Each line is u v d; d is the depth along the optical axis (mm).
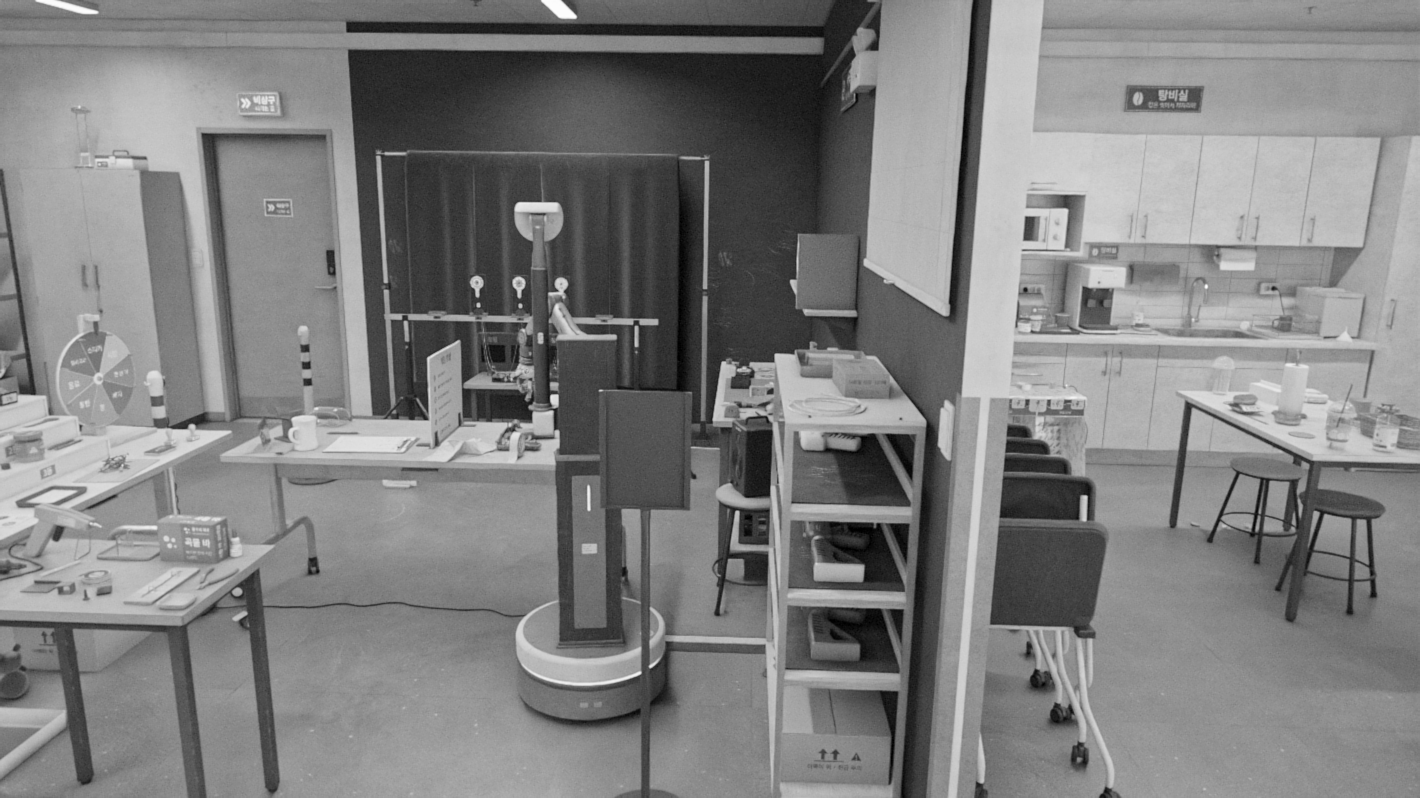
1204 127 6110
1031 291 6358
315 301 6717
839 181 4792
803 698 2679
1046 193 5853
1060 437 4433
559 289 5624
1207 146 5830
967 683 2144
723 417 4029
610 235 6194
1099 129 6138
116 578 2344
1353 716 3162
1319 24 5739
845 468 2608
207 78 6293
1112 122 6125
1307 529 3774
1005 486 2960
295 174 6524
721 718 3089
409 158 6124
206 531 2423
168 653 3456
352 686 3249
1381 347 5813
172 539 2440
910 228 2569
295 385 6862
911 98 2625
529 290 6294
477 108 6266
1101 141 5848
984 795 2646
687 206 6353
